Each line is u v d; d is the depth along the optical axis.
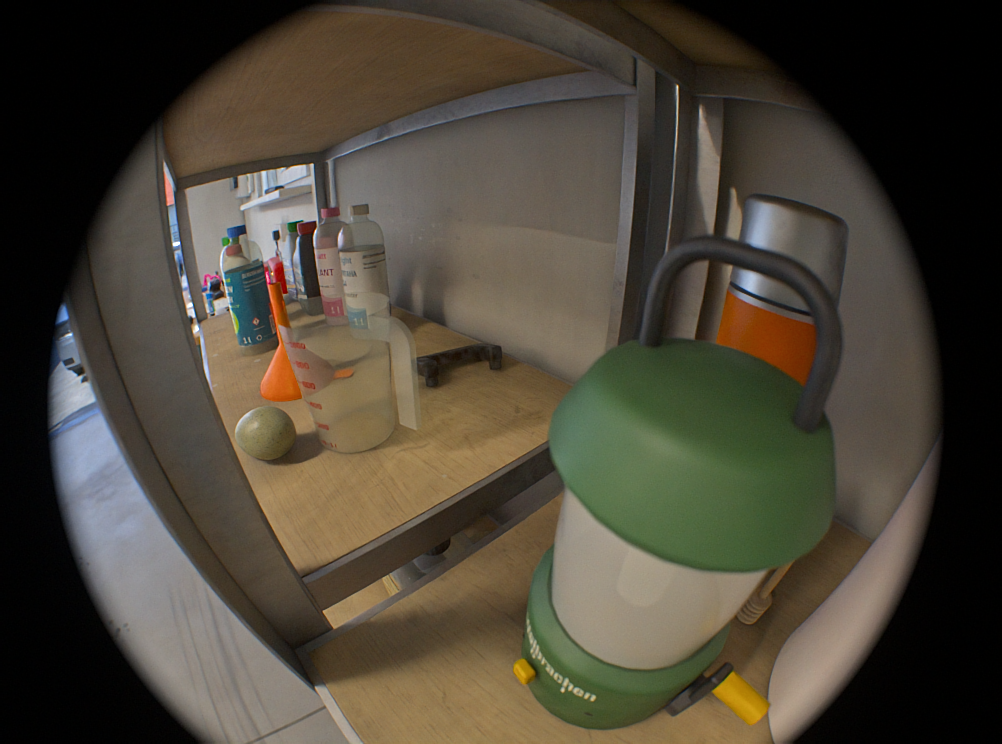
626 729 0.173
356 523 0.321
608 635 0.127
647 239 0.399
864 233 0.216
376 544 0.303
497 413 0.473
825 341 0.074
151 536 1.304
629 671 0.133
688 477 0.083
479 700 0.196
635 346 0.130
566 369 0.574
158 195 0.087
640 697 0.131
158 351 0.110
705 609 0.102
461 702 0.195
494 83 0.391
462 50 0.269
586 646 0.142
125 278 0.090
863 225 0.213
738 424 0.087
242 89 0.255
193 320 1.178
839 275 0.169
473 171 0.557
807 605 0.225
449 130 0.555
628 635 0.120
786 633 0.209
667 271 0.111
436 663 0.218
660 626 0.110
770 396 0.097
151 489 0.101
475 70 0.335
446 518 0.349
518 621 0.246
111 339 0.094
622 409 0.099
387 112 0.526
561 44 0.208
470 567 0.286
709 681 0.129
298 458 0.394
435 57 0.284
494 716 0.187
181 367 0.119
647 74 0.273
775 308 0.193
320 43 0.202
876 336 0.240
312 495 0.347
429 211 0.680
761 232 0.185
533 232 0.521
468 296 0.688
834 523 0.293
